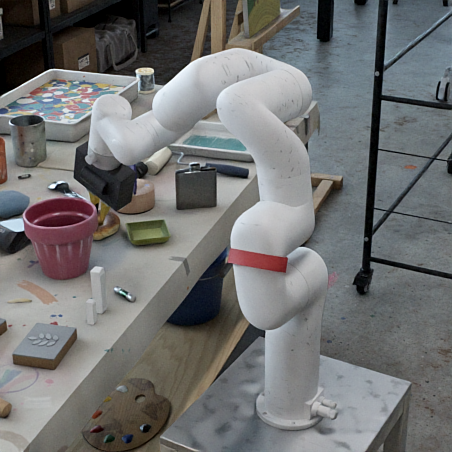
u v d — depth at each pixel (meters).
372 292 3.273
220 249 2.078
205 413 1.662
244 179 2.259
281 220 1.428
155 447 2.229
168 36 6.421
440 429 2.594
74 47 5.223
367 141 4.592
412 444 2.538
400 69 5.679
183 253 1.917
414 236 3.660
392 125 4.794
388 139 4.614
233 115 1.422
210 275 2.643
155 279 1.820
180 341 2.640
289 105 1.478
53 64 4.968
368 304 3.200
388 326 3.073
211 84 1.513
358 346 2.969
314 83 5.441
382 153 4.448
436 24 3.442
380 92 2.956
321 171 4.256
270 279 1.433
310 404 1.611
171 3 6.847
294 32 6.491
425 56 5.928
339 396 1.704
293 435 1.605
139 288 1.789
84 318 1.693
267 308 1.455
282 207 1.449
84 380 1.526
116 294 1.769
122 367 1.650
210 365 2.533
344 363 1.798
